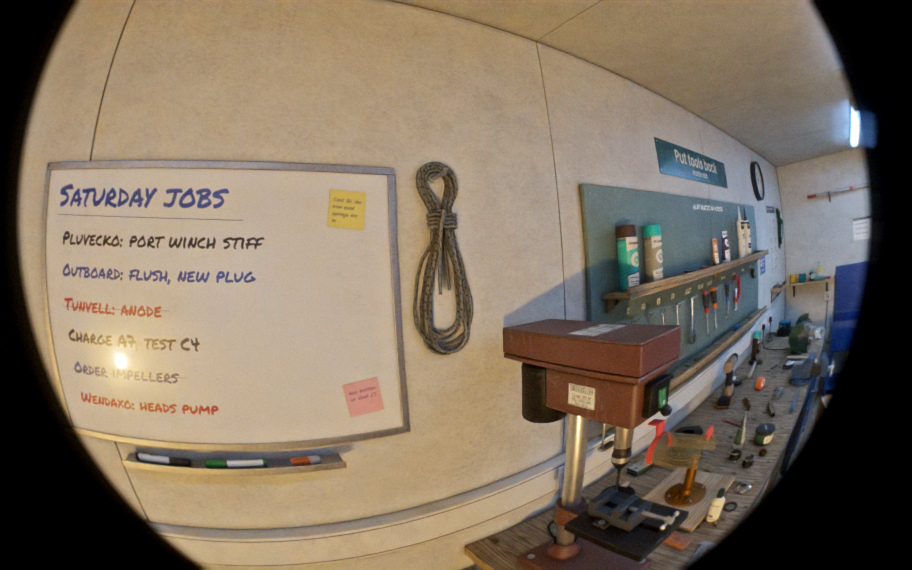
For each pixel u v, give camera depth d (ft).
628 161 4.234
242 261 2.215
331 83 2.666
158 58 2.022
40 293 1.374
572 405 2.223
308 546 1.886
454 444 2.738
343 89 2.705
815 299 7.610
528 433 3.084
